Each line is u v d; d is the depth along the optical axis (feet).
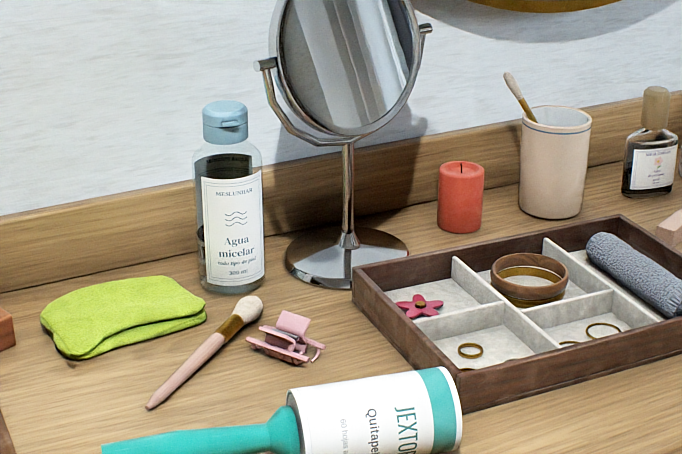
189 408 2.633
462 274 3.124
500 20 3.667
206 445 2.295
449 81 3.666
